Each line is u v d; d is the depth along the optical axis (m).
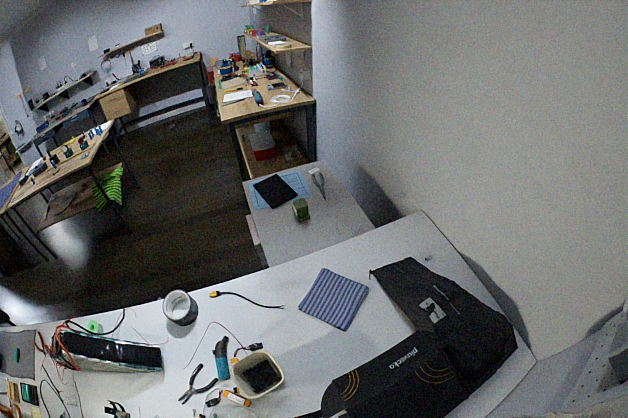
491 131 0.507
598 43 0.166
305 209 0.884
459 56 0.511
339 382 0.396
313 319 0.599
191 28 2.547
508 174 0.492
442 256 0.724
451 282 0.580
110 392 0.356
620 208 0.211
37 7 0.868
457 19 0.460
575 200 0.323
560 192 0.358
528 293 0.472
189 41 2.658
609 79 0.176
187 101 3.165
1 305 0.740
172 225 1.749
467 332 0.479
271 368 0.482
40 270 1.232
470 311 0.517
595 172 0.264
